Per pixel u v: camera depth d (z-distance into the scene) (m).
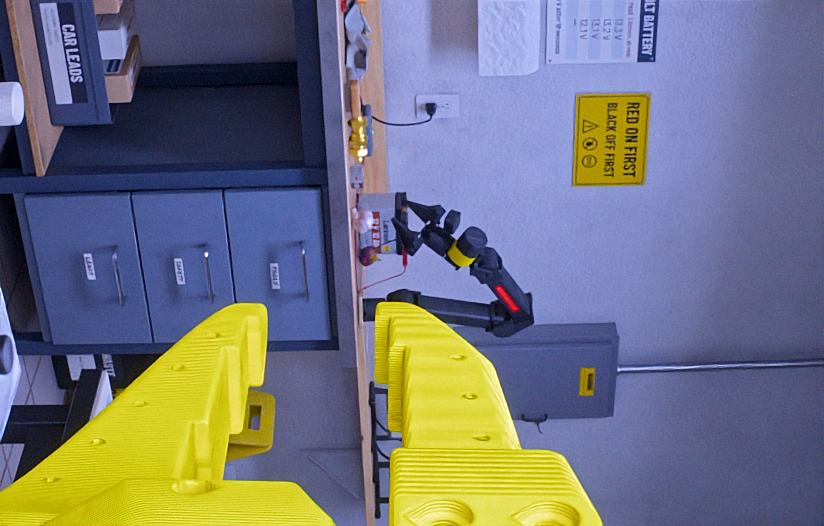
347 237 3.383
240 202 3.346
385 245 3.836
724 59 3.820
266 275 3.462
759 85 3.863
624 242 4.151
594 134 3.947
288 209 3.357
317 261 3.439
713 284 4.235
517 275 4.216
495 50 3.664
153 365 0.184
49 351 3.617
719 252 4.171
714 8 3.736
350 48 3.295
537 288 4.242
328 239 3.425
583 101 3.889
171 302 3.507
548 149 3.978
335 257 3.415
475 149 3.979
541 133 3.950
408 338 0.191
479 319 3.645
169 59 3.822
